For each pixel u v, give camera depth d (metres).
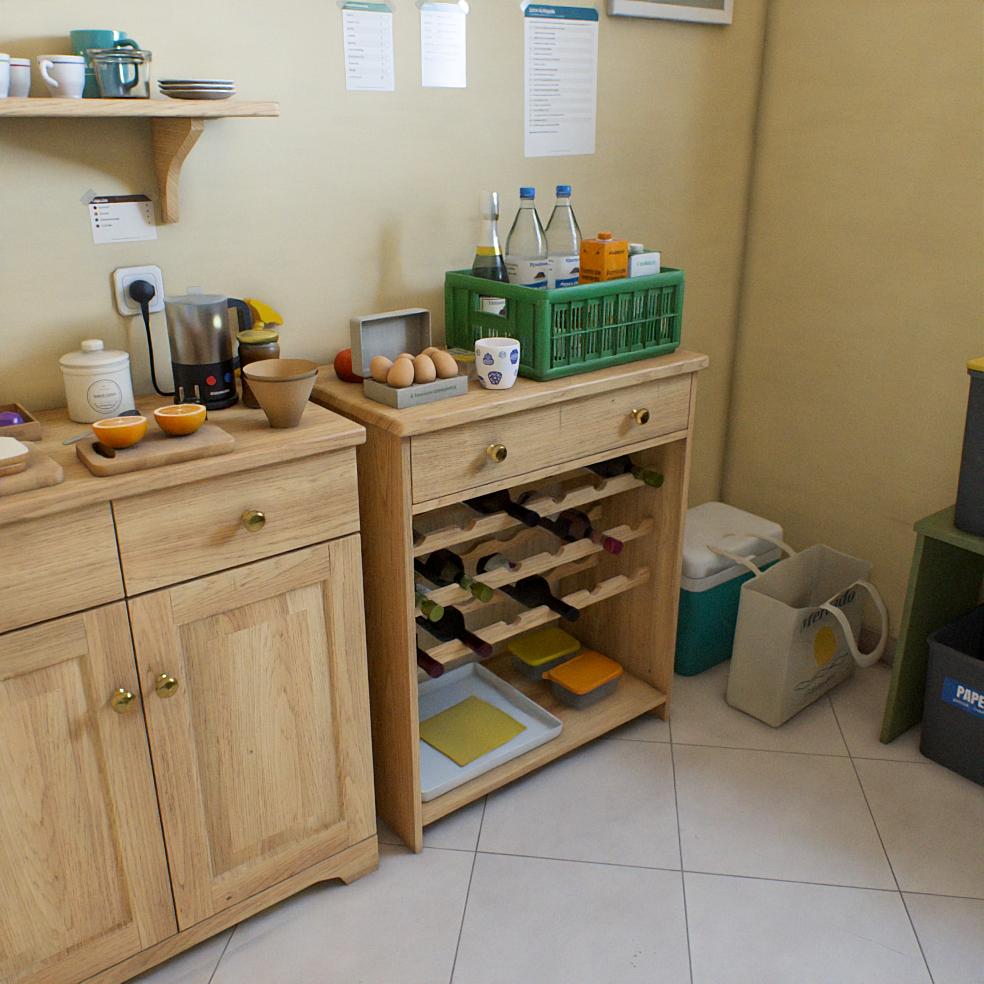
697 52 2.253
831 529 2.548
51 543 1.248
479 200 1.810
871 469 2.411
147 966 1.543
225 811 1.553
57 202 1.496
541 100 2.013
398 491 1.580
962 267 2.117
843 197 2.307
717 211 2.460
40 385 1.559
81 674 1.336
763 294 2.553
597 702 2.200
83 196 1.516
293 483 1.450
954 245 2.120
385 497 1.621
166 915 1.537
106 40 1.388
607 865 1.822
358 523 1.547
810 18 2.272
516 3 1.907
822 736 2.205
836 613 2.138
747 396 2.672
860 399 2.392
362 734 1.687
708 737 2.202
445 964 1.608
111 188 1.539
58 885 1.402
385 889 1.766
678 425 1.966
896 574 2.421
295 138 1.705
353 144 1.778
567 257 1.938
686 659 2.424
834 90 2.264
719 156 2.404
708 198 2.424
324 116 1.727
